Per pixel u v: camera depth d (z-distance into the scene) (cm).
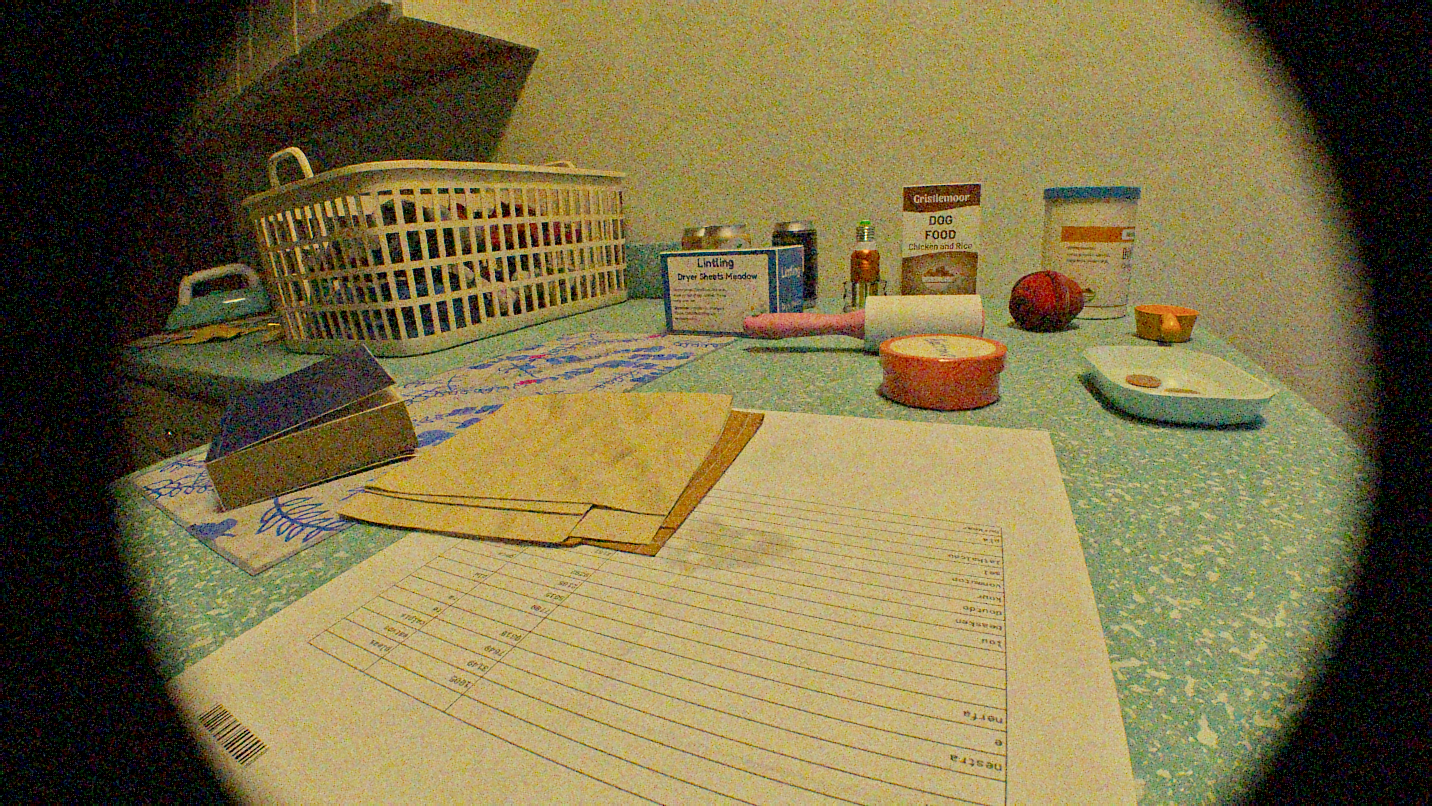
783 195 91.0
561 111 104.0
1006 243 79.0
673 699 15.0
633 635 17.6
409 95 120.0
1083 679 14.4
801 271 64.6
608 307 95.4
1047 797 11.3
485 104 111.3
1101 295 61.4
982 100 74.5
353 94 117.7
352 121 131.2
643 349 59.6
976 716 13.7
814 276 79.8
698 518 24.5
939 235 72.2
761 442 32.5
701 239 81.1
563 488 26.2
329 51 85.8
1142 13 62.5
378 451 31.6
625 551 22.2
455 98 114.3
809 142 86.6
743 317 61.9
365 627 18.1
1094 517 22.4
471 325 69.9
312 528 24.9
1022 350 50.2
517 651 17.0
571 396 37.7
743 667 16.0
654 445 30.8
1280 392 35.3
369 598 19.7
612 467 28.2
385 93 121.6
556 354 59.8
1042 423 32.8
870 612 18.0
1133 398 31.7
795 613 18.2
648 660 16.5
